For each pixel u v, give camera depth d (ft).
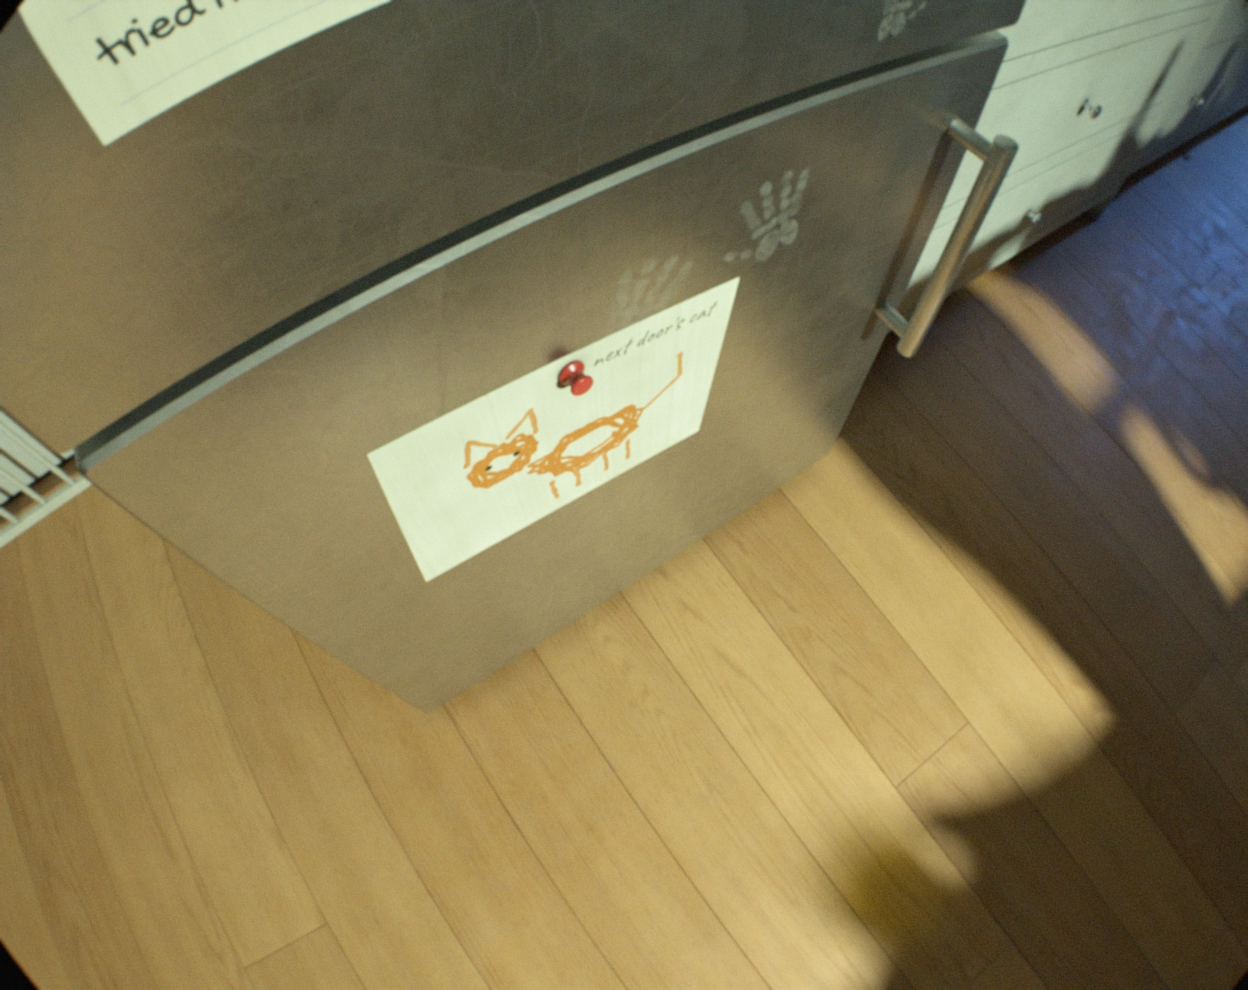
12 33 0.488
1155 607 3.349
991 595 3.393
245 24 0.653
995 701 3.153
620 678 3.215
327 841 2.847
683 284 1.626
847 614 3.354
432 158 0.971
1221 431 3.868
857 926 2.715
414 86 0.858
